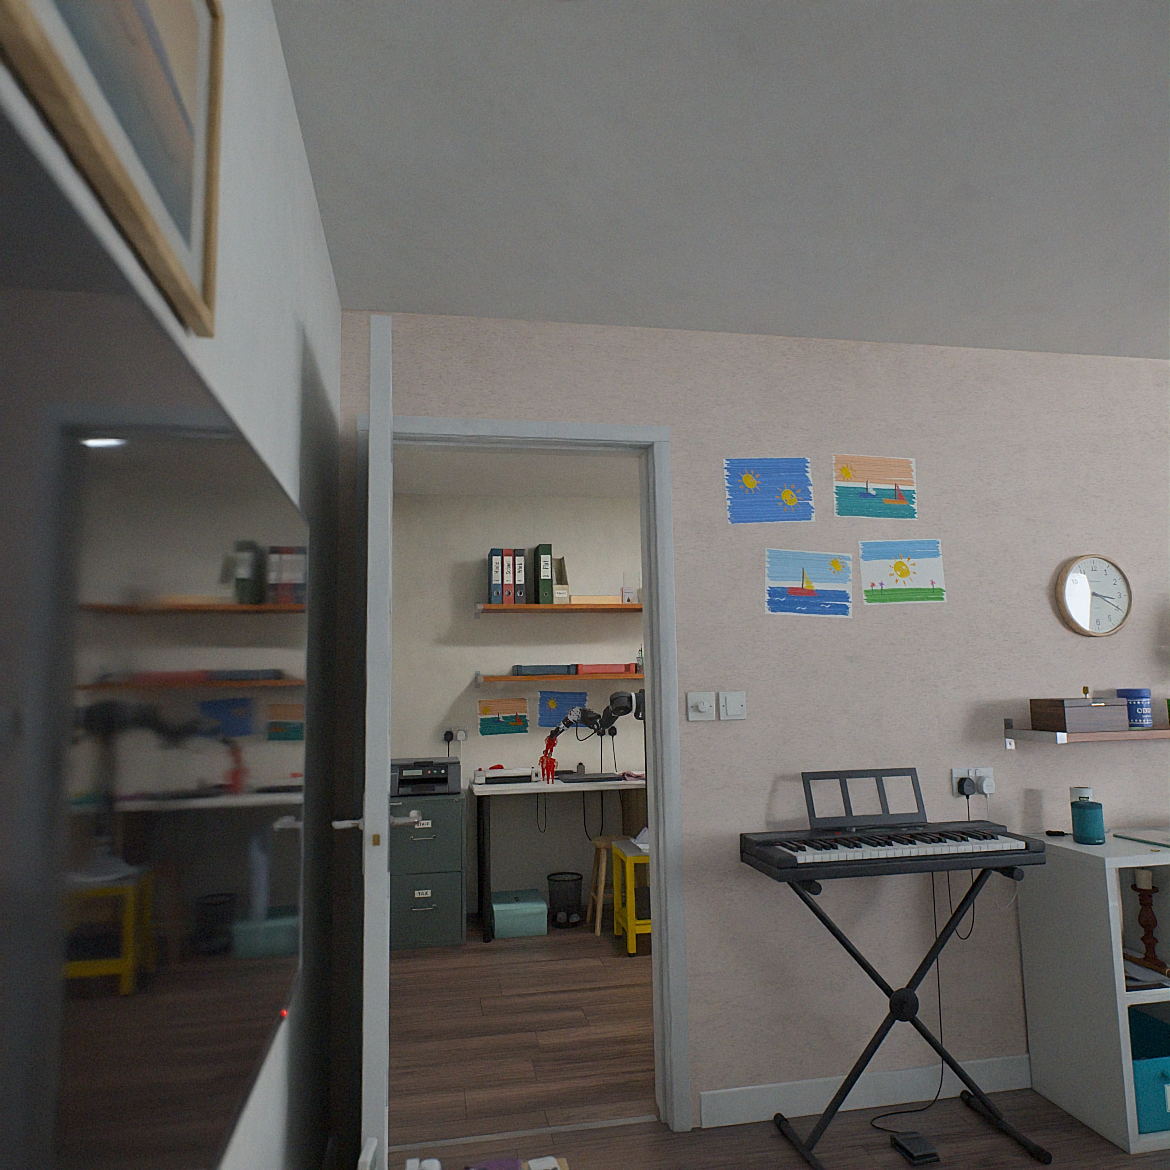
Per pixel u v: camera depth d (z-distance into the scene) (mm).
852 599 2683
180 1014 510
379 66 1514
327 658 2157
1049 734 2531
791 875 2186
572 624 4994
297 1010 1668
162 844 475
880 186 1916
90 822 373
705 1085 2422
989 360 2881
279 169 1446
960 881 2642
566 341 2603
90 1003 374
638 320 2605
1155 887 2559
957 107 1654
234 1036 654
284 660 879
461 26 1426
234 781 652
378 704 1572
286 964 896
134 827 429
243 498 682
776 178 1877
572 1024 3140
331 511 2240
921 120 1690
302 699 1007
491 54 1491
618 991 3465
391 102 1609
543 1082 2690
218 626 601
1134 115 1688
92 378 374
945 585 2751
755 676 2593
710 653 2574
